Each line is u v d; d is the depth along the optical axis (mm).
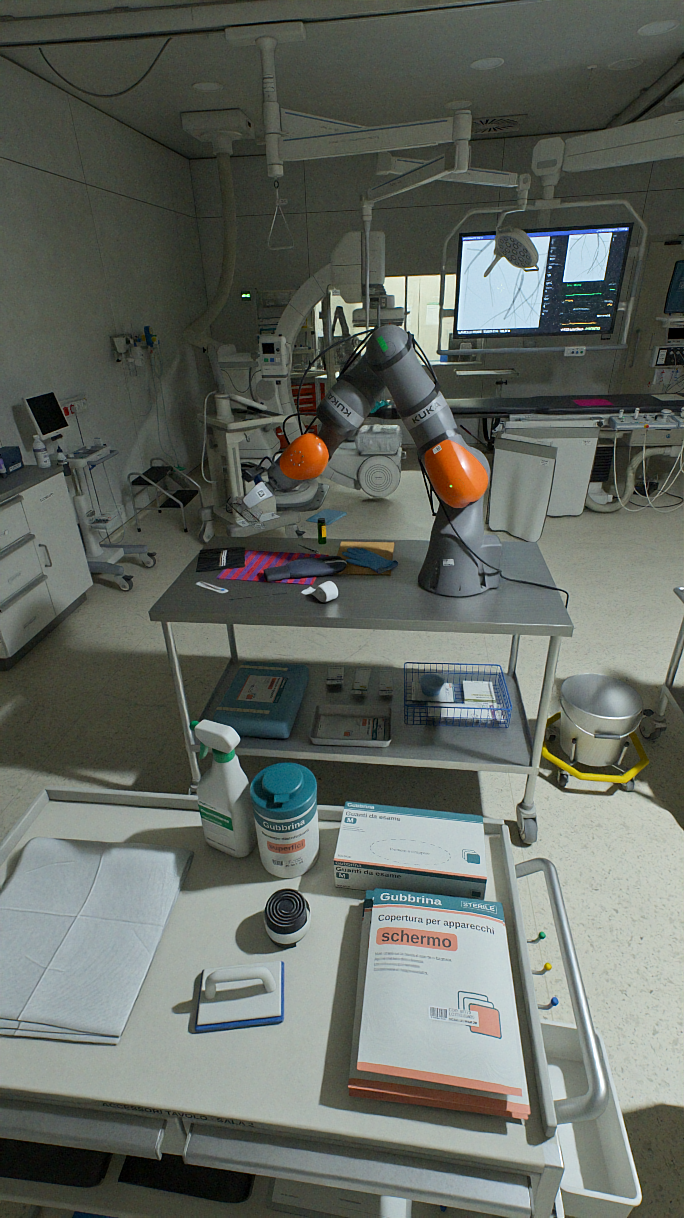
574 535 4686
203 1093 735
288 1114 714
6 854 1047
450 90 4418
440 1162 695
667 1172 1354
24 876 999
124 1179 980
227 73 3918
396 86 4280
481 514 1865
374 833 986
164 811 1129
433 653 3240
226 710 2227
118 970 858
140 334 5279
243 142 5687
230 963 871
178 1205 953
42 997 831
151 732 2728
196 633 3514
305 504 5562
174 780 2453
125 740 2685
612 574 4041
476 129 5515
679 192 5914
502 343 6732
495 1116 707
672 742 2564
